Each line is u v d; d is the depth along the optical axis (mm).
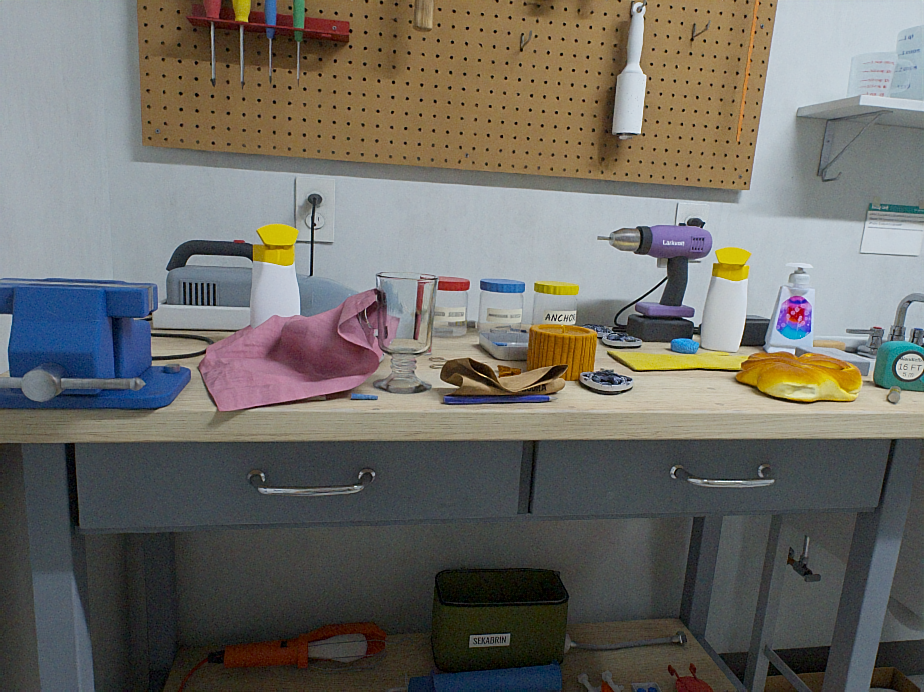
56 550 747
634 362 996
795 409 822
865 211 1413
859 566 985
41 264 890
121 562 1257
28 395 572
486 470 819
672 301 1218
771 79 1313
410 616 1429
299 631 1389
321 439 715
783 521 1384
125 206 1153
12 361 593
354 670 1250
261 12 1103
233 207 1185
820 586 1613
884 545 960
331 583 1379
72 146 985
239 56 1114
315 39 1129
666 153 1283
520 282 1162
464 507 824
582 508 855
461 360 760
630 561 1499
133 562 1293
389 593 1408
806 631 1636
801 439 892
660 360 1020
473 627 1240
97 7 1074
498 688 1185
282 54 1125
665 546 1507
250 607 1358
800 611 1619
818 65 1324
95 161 1078
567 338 880
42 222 890
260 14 1103
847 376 867
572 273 1326
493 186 1260
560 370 806
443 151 1207
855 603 991
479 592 1364
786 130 1341
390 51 1154
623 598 1518
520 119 1219
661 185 1319
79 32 1002
